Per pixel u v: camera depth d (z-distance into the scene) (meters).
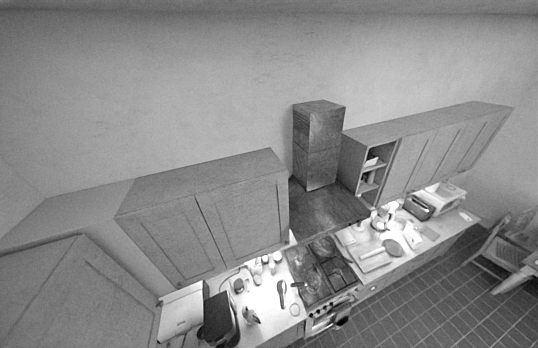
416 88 1.442
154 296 0.989
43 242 0.663
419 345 1.832
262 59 0.906
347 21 0.969
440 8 1.003
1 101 0.650
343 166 1.418
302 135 1.069
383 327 1.966
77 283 0.600
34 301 0.478
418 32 1.177
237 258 1.190
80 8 0.599
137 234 0.795
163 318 1.304
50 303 0.504
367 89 1.258
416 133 1.252
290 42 0.915
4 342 0.409
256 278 1.588
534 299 2.100
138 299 0.858
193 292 1.556
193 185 0.877
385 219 1.893
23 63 0.625
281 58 0.938
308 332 1.746
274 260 1.736
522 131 2.345
